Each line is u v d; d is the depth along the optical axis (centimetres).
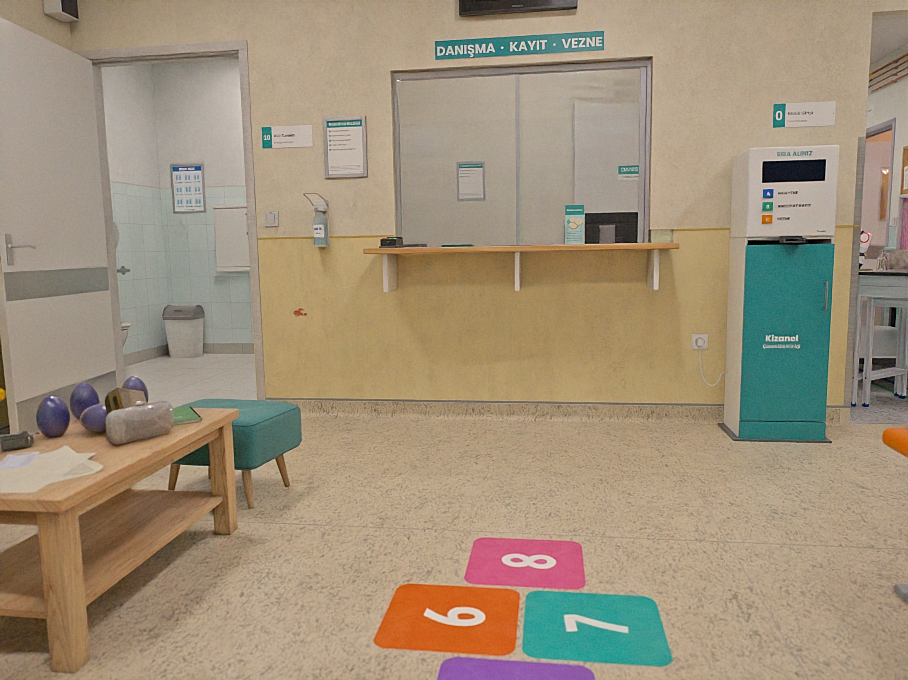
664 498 268.3
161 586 204.2
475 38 372.6
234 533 242.0
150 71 651.5
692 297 373.8
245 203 657.4
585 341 385.0
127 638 176.8
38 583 177.4
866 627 175.9
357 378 406.8
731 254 359.9
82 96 395.5
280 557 222.3
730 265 361.9
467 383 397.7
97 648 172.5
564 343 386.8
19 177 340.2
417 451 336.8
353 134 388.3
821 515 248.8
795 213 327.8
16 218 337.6
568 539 232.1
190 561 220.5
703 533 235.0
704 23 355.8
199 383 524.3
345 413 410.2
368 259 396.8
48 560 159.1
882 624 177.1
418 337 398.4
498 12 365.2
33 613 163.8
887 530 234.8
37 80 355.1
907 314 425.0
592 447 338.4
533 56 369.9
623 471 301.4
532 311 387.1
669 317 376.8
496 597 194.2
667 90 362.4
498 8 364.5
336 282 401.2
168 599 196.5
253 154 398.7
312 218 398.5
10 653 171.0
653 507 259.2
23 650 172.2
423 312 396.1
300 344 409.2
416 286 394.8
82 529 212.0
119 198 605.0
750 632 174.5
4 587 175.6
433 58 377.4
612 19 361.9
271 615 186.8
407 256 393.3
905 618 179.8
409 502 268.8
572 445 342.4
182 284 676.9
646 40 360.8
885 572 205.0
